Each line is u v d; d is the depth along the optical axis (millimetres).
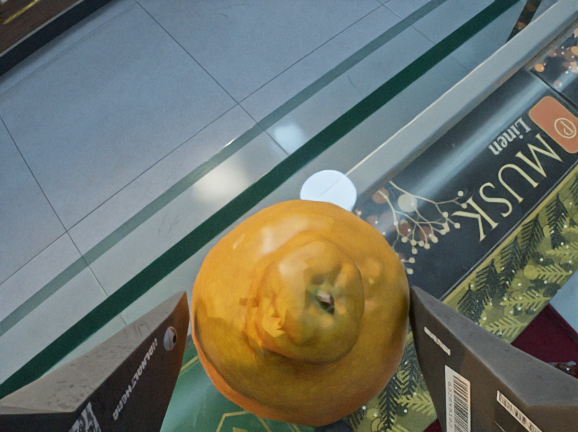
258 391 107
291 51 1307
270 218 120
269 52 1310
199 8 1398
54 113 1277
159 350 101
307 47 1310
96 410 75
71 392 73
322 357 92
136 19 1399
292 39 1325
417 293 117
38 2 1196
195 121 1232
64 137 1241
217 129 1218
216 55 1318
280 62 1293
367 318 106
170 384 108
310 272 94
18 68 1358
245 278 108
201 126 1225
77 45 1375
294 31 1336
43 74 1339
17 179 1199
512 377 75
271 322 93
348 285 96
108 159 1204
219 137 1208
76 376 79
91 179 1184
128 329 99
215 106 1247
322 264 95
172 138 1216
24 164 1216
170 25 1377
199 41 1343
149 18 1396
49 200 1168
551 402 67
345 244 110
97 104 1277
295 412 109
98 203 1155
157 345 100
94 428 73
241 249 115
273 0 1392
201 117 1236
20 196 1178
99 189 1171
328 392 104
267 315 94
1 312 1057
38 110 1286
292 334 90
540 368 77
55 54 1368
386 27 1325
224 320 109
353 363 104
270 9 1377
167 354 106
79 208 1153
